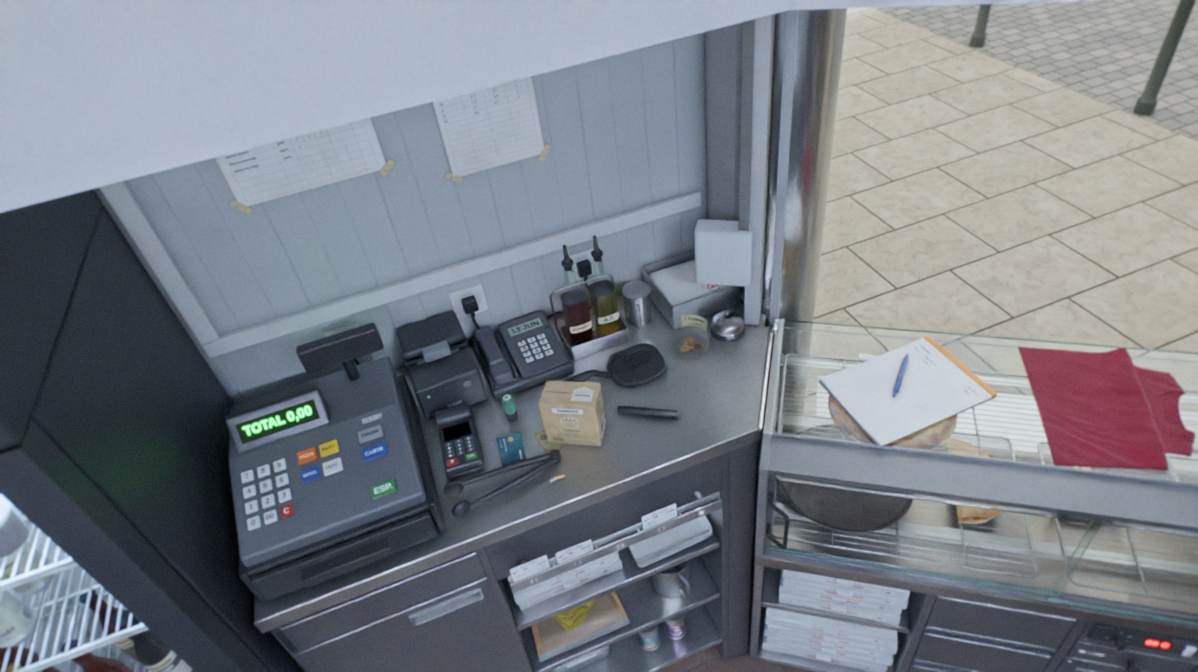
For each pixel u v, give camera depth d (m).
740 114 1.560
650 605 1.982
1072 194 3.890
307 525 1.311
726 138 1.632
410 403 1.563
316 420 1.422
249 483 1.355
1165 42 4.172
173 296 1.474
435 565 1.408
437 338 1.655
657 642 2.113
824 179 1.652
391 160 1.485
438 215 1.600
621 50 1.027
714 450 1.516
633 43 1.027
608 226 1.761
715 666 2.229
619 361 1.718
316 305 1.623
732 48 1.476
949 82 5.065
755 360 1.682
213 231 1.443
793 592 1.873
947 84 5.045
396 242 1.602
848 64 5.486
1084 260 3.471
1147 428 1.401
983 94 4.870
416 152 1.497
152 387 1.274
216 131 0.900
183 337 1.503
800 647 2.042
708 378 1.655
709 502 1.605
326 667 1.514
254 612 1.336
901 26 5.932
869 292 3.473
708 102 1.661
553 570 1.526
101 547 0.991
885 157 4.397
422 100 0.968
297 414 1.413
